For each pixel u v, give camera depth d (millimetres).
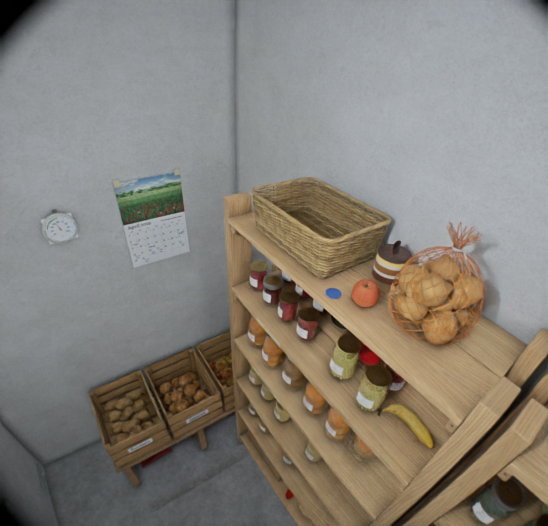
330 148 1004
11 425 1496
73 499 1640
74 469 1781
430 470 633
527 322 673
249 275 1263
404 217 862
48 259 1240
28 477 1437
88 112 1066
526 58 515
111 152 1186
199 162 1427
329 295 768
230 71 1289
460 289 618
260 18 1063
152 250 1511
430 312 656
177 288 1721
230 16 1166
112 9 933
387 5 692
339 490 1206
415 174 795
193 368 2071
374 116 836
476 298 610
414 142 768
